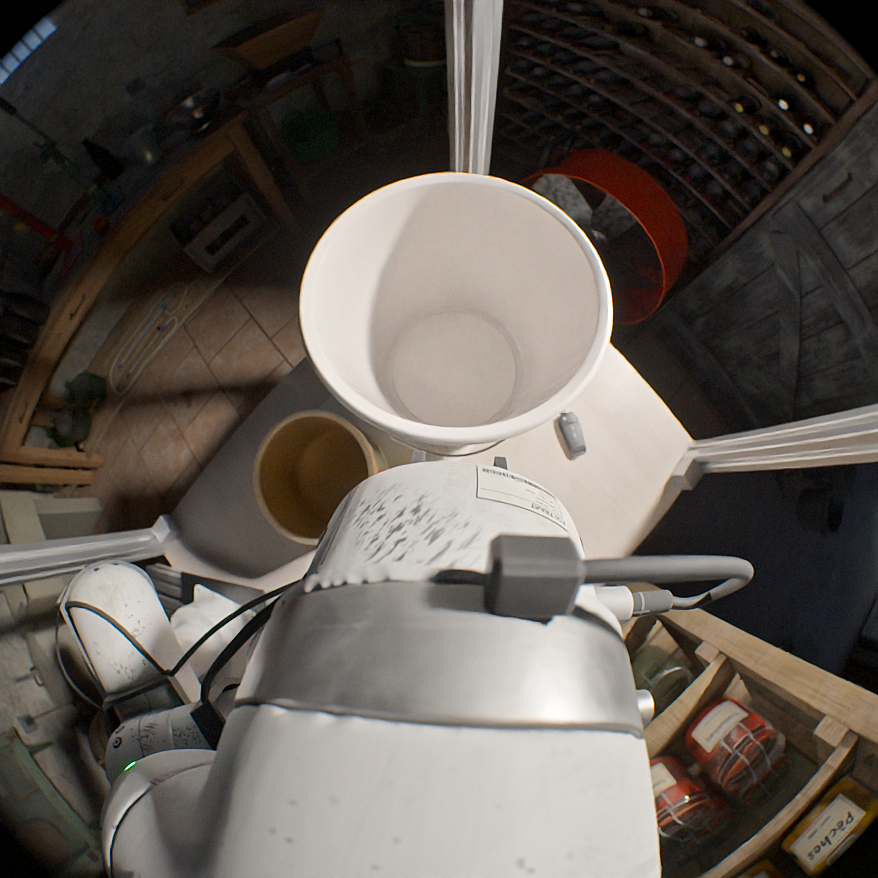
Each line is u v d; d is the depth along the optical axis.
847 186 0.213
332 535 0.083
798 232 0.458
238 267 1.591
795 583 1.263
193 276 1.453
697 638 0.383
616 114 1.039
